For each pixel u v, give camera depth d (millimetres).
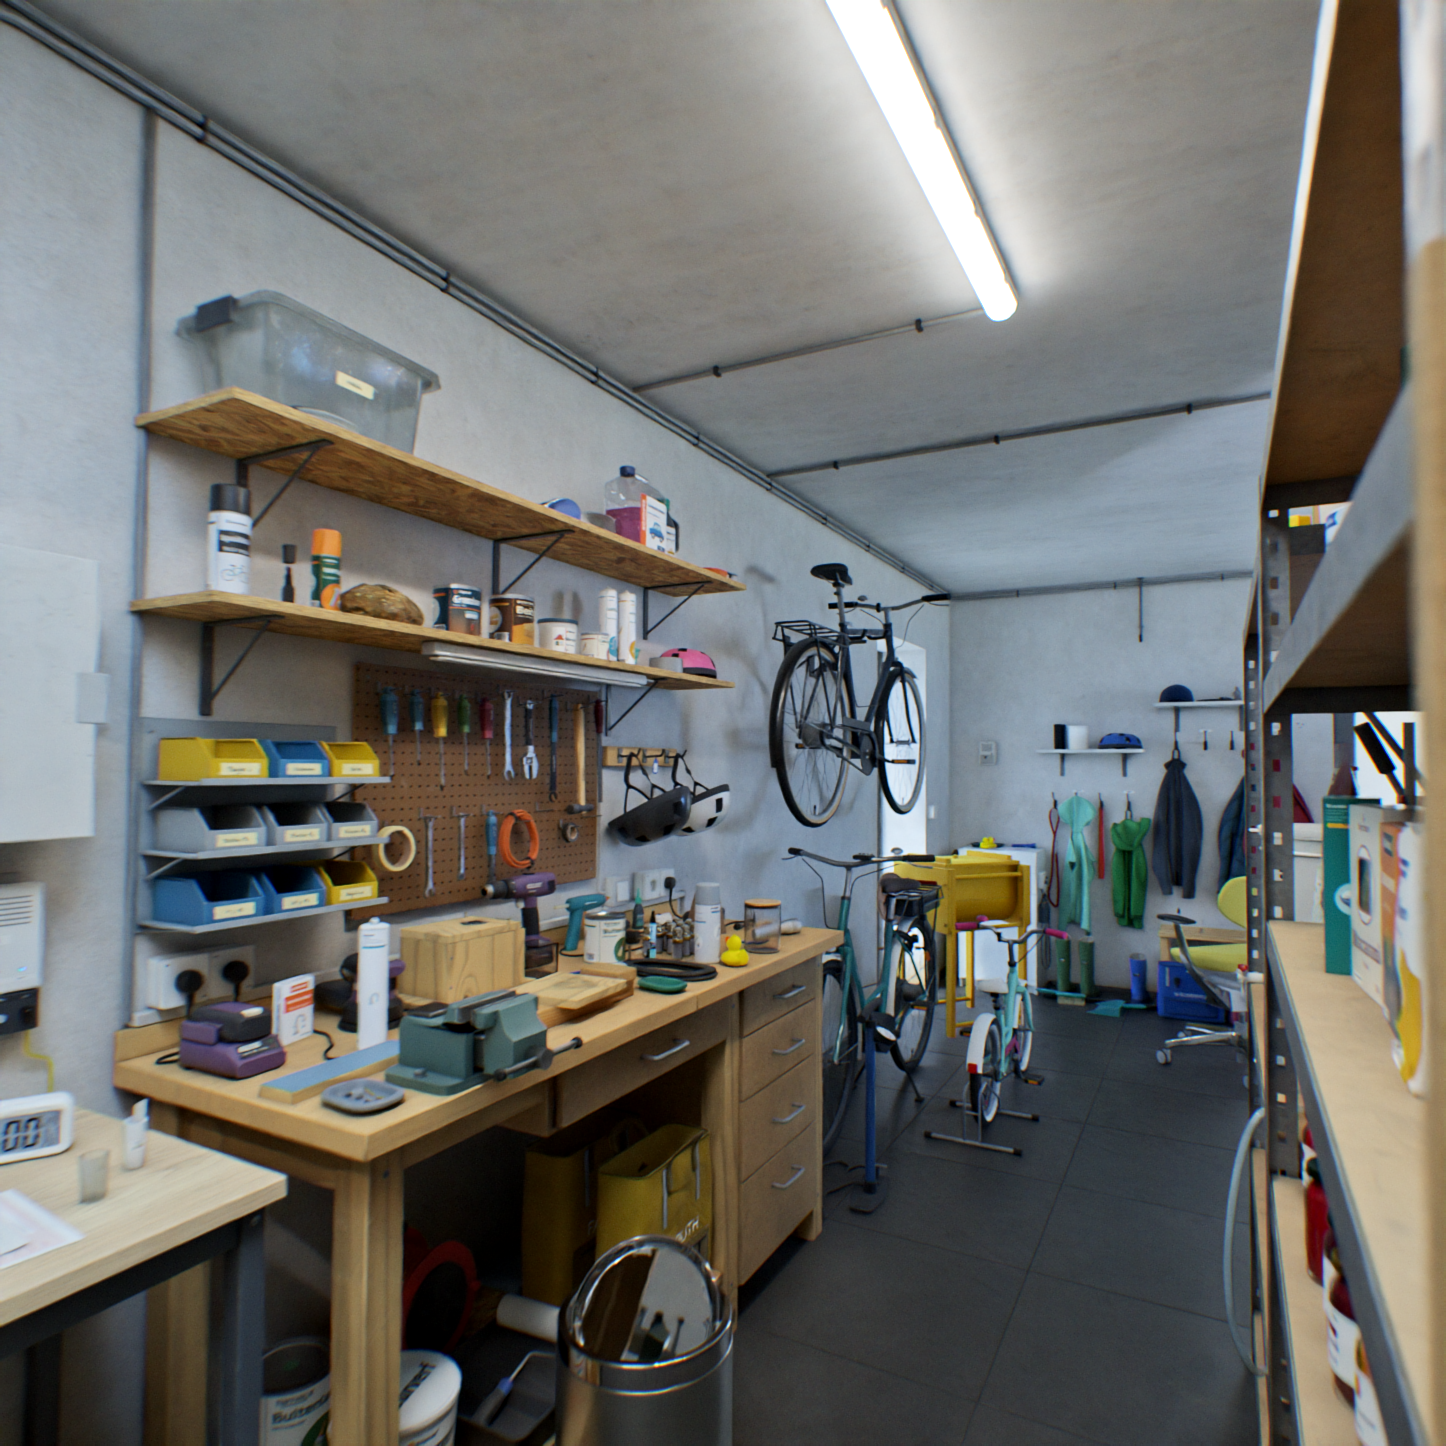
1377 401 971
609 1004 1922
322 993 1826
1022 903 5004
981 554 5151
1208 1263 2604
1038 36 1502
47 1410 1400
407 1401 1508
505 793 2361
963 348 2621
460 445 2266
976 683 6247
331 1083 1408
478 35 1508
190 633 1667
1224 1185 3093
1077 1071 4246
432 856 2141
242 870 1725
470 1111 1417
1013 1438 1919
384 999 1617
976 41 1513
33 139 1454
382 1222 1329
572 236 2079
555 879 2347
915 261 2172
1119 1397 2046
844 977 3417
